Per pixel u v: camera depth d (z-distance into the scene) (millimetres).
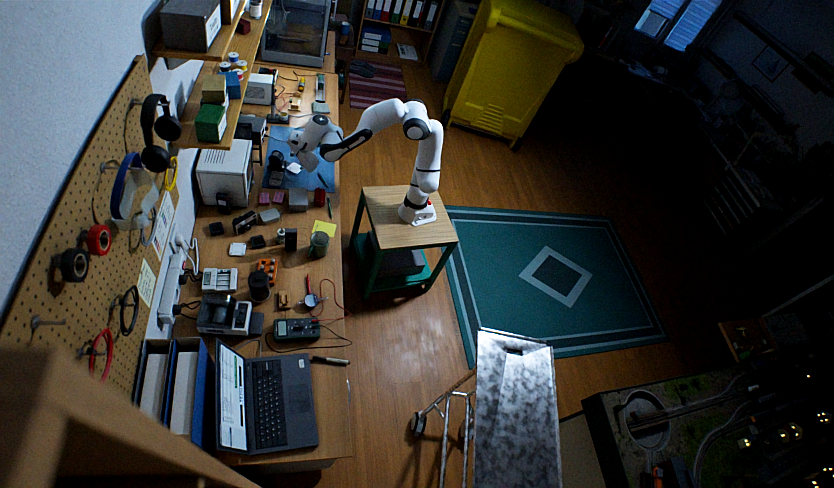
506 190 3520
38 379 95
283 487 1729
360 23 3835
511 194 3509
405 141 3492
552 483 1247
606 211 3834
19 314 476
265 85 2012
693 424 1638
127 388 863
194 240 1525
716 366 3032
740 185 3841
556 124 4565
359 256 2476
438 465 2008
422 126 1601
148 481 274
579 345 2751
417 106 1648
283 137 2013
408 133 1617
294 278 1572
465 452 1832
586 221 3621
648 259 3606
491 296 2770
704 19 4456
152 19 905
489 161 3697
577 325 2854
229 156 1549
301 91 2277
